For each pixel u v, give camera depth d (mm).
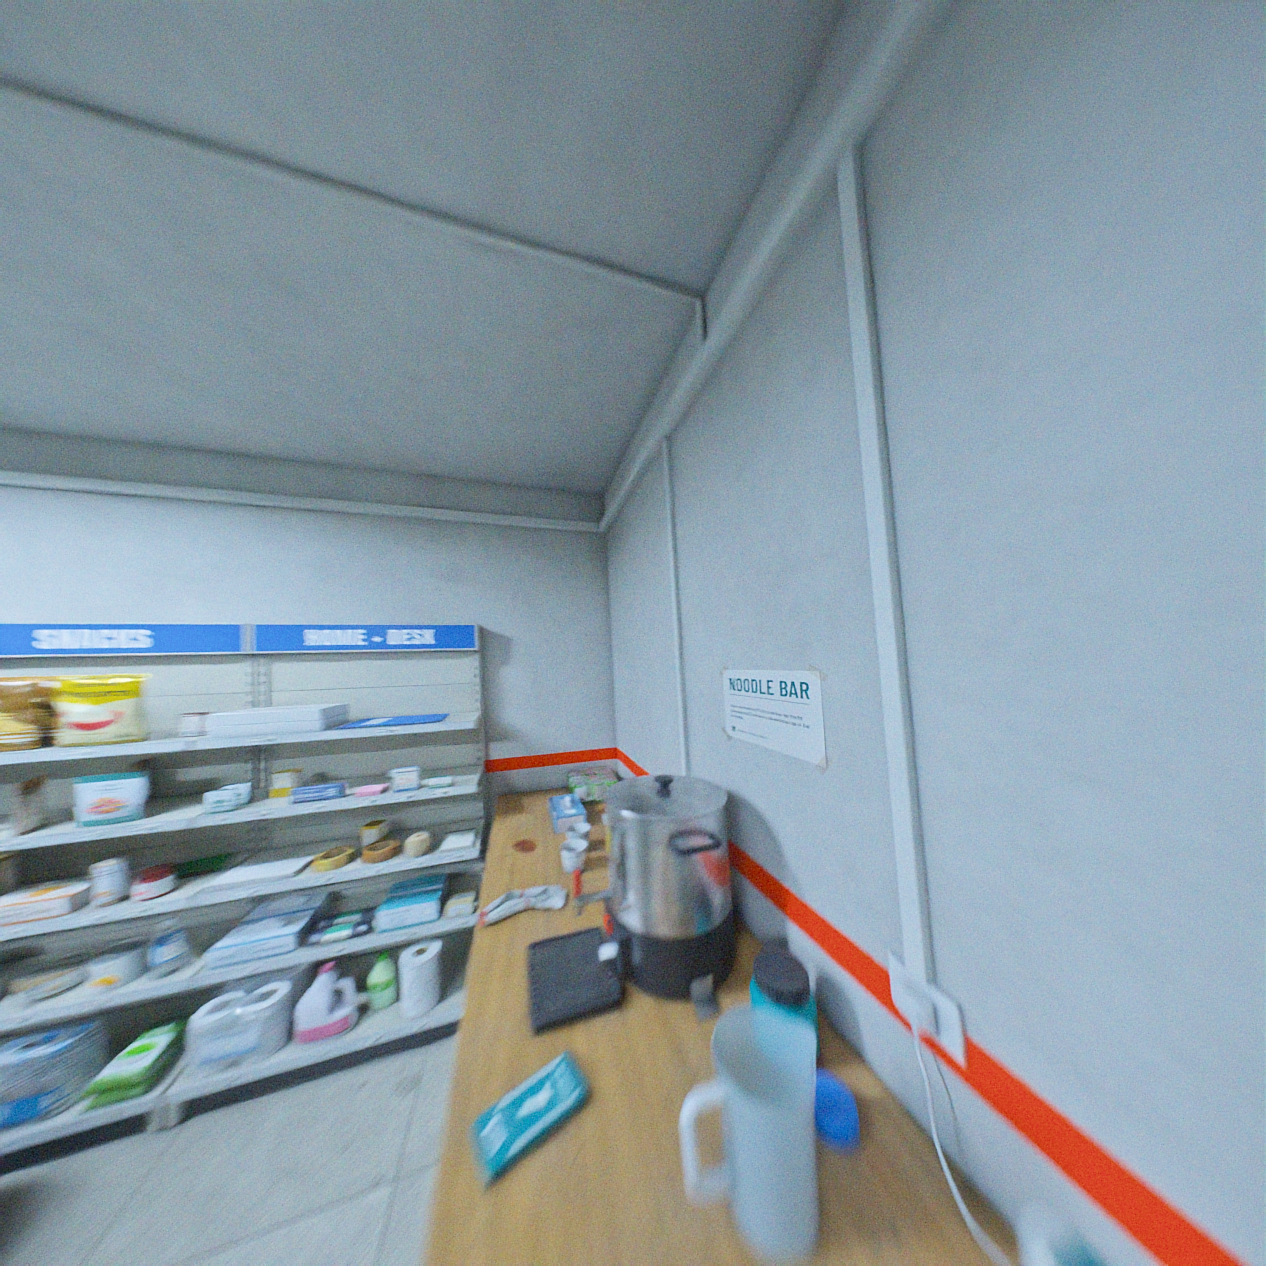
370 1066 1163
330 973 1179
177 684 1369
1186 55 263
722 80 572
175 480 1445
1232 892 258
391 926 1283
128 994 1066
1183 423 270
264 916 1297
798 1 506
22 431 1326
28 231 739
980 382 385
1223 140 251
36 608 1309
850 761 554
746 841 822
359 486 1633
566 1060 544
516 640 1792
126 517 1395
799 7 510
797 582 644
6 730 1050
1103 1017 318
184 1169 933
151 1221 846
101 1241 818
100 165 647
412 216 721
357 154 643
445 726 1356
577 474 1749
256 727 1204
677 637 1097
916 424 447
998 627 378
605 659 1919
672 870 654
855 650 539
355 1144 972
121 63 540
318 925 1323
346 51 535
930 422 432
